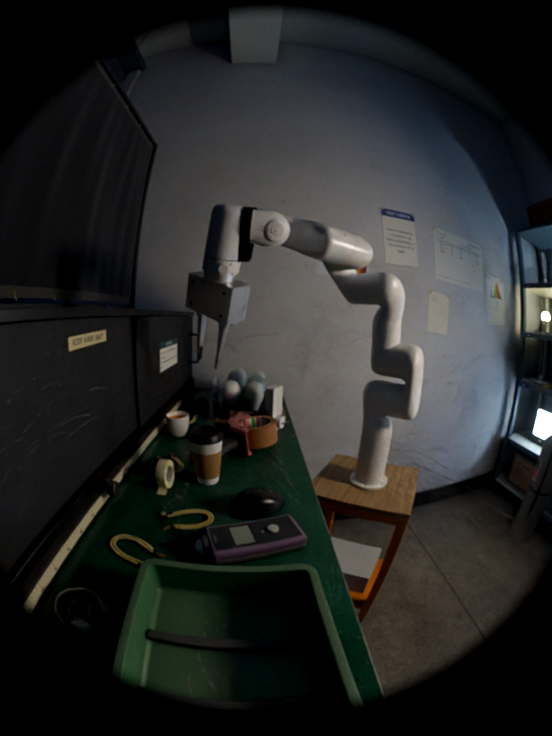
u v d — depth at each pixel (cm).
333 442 141.5
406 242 129.1
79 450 36.5
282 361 134.4
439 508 143.8
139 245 122.7
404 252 129.8
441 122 116.6
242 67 106.2
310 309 131.8
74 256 67.3
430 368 139.3
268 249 126.9
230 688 11.6
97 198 72.3
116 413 52.2
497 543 92.2
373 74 109.2
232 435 68.4
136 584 20.4
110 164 73.9
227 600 25.1
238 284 55.0
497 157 120.6
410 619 66.5
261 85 110.3
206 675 12.9
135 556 30.1
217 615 22.4
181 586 25.4
